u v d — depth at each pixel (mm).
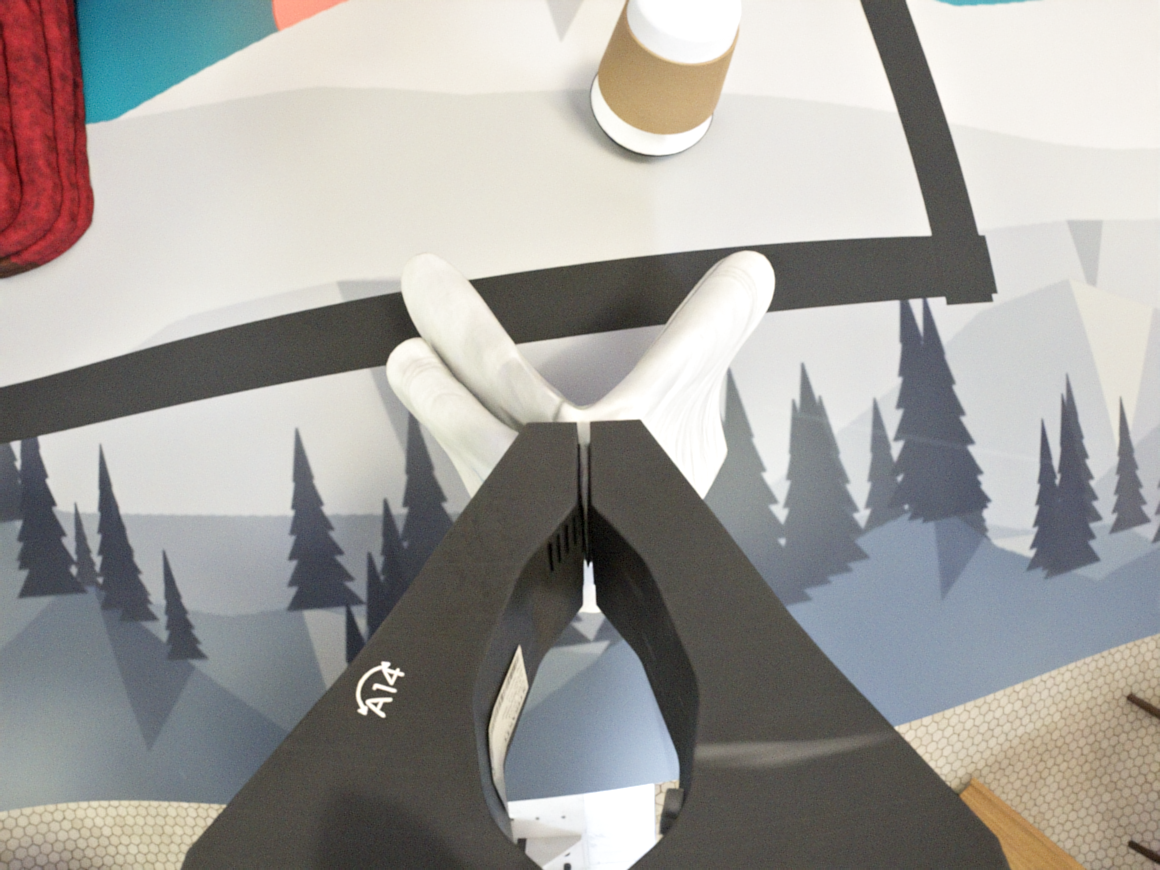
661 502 88
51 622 299
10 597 298
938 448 314
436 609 75
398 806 55
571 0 307
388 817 54
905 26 312
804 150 311
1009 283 315
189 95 300
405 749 60
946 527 314
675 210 309
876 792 53
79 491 300
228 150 301
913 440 313
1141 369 319
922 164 313
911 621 314
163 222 301
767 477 311
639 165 308
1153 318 319
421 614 74
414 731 62
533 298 307
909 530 314
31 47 264
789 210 311
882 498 313
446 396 164
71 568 300
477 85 305
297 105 302
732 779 56
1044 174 316
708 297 178
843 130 311
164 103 300
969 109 314
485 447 146
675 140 284
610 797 638
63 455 299
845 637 313
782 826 52
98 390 300
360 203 304
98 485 300
